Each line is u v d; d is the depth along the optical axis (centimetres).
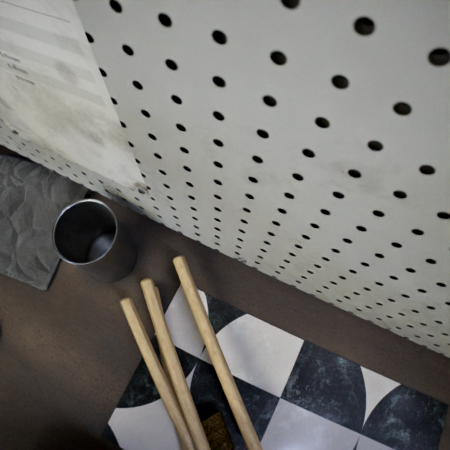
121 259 40.7
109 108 22.1
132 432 38.5
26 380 40.5
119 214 49.1
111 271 40.9
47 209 48.2
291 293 45.2
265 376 41.2
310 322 43.8
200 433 35.2
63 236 39.1
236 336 43.0
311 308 44.5
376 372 41.3
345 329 43.4
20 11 16.6
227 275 46.0
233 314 44.0
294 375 41.2
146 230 48.2
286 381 41.0
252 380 41.0
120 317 43.8
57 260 46.1
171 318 43.7
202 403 40.0
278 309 44.4
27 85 24.6
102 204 38.0
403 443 38.0
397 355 42.1
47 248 46.5
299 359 41.9
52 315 43.7
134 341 42.7
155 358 38.7
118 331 43.1
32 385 40.3
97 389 40.4
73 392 40.2
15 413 39.0
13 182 49.6
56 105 25.5
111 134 25.6
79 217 40.8
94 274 40.6
